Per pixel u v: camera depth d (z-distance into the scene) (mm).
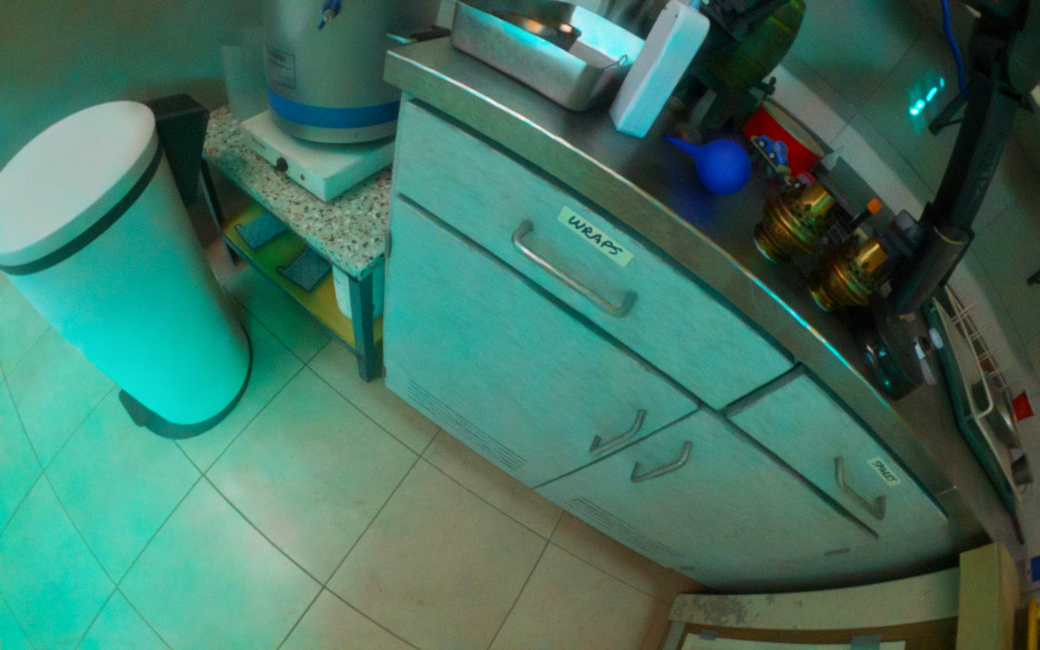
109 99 444
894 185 531
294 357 944
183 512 636
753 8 251
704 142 402
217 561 616
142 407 649
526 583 838
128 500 580
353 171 621
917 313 465
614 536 849
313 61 445
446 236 428
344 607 676
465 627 736
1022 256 389
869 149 525
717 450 442
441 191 385
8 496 373
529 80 310
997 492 321
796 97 551
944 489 268
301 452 829
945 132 402
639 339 387
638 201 285
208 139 613
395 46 483
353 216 630
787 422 352
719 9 252
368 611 689
